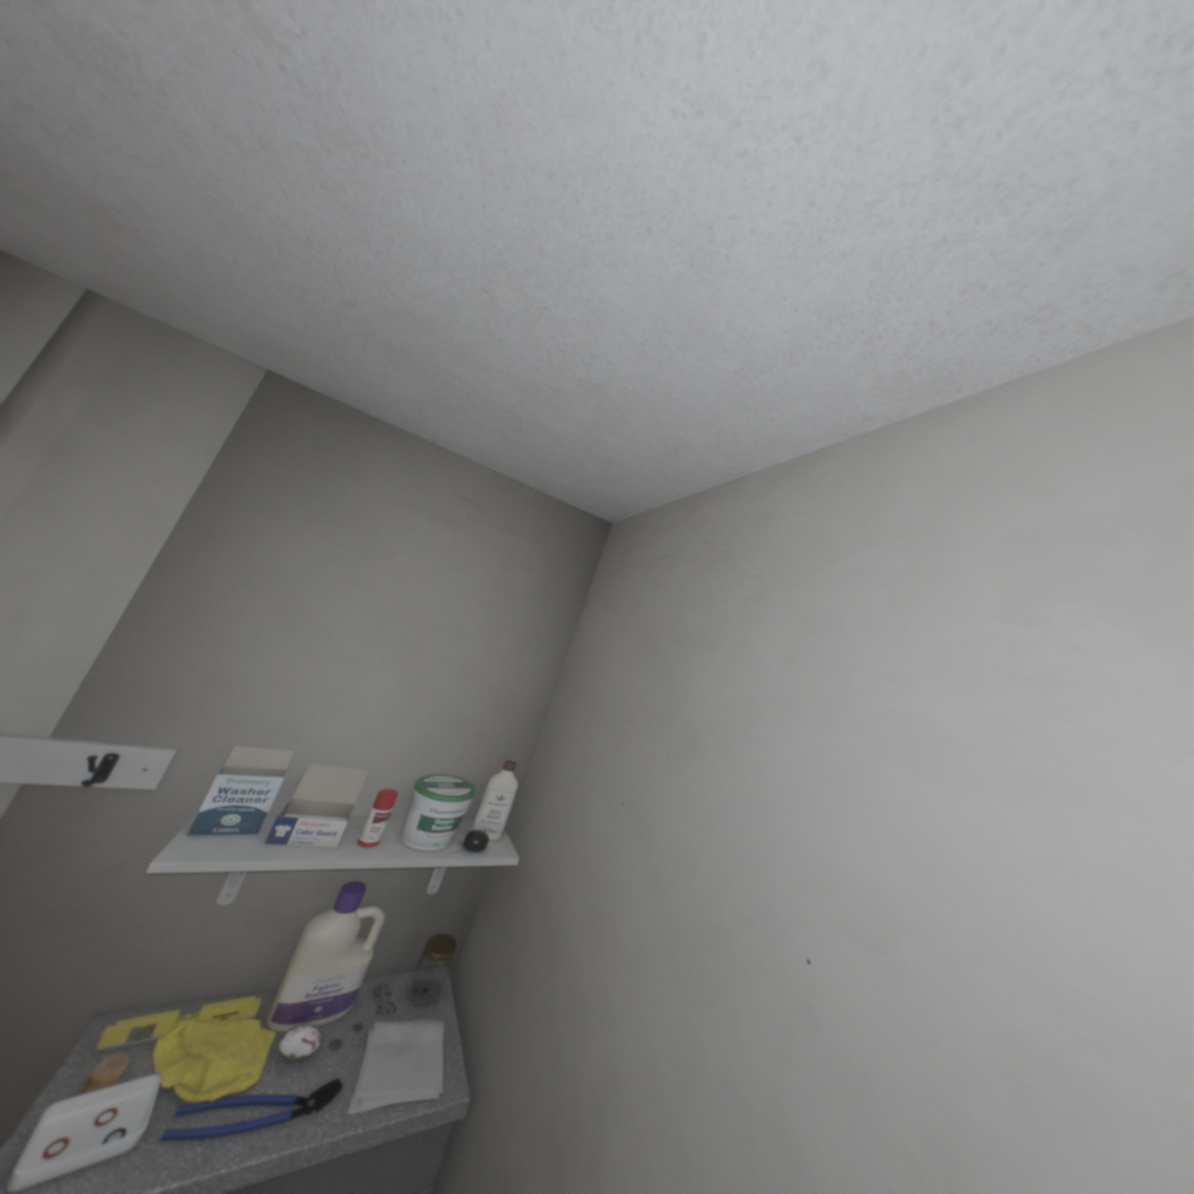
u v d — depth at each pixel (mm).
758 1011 466
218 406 889
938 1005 354
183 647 852
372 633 1022
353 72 364
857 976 406
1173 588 333
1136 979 282
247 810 816
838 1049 397
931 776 417
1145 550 353
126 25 372
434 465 1104
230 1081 709
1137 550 357
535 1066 724
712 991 517
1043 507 424
